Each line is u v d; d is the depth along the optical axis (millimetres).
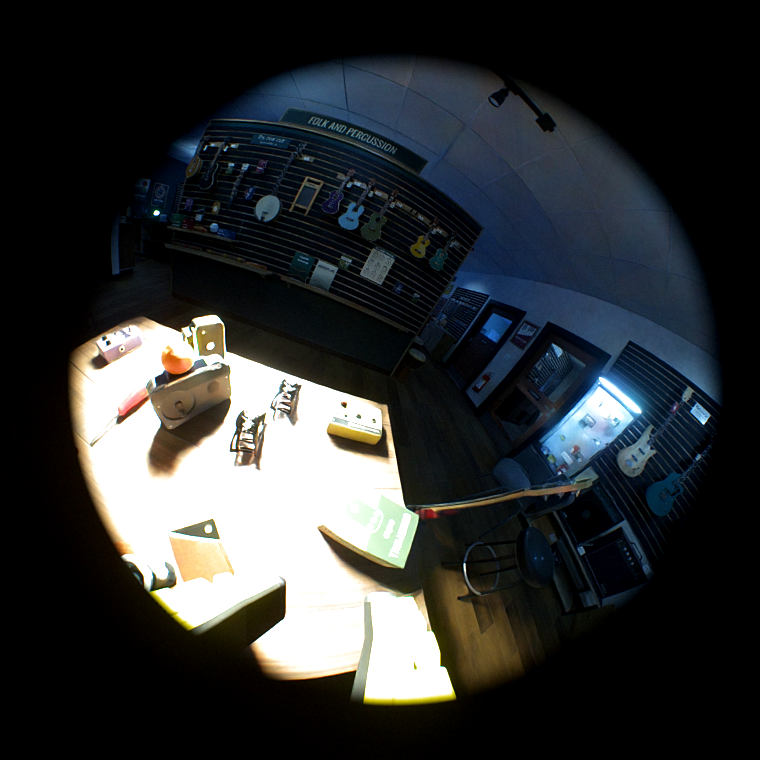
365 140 646
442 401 2579
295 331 1737
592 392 1208
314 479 251
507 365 2590
